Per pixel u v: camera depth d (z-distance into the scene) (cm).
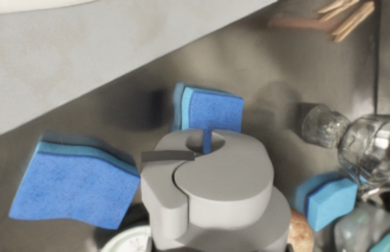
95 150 24.1
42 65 19.9
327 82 36.4
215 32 26.2
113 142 25.5
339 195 43.7
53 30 19.4
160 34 23.1
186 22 23.7
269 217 10.4
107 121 24.5
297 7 29.6
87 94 22.9
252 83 30.6
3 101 19.6
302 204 44.5
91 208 23.9
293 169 39.9
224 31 26.6
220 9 24.7
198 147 18.1
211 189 10.0
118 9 20.9
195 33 24.5
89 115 23.6
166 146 14.2
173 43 23.9
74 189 22.6
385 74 40.8
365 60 38.5
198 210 9.6
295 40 31.2
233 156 13.1
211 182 10.5
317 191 44.5
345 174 47.4
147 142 27.1
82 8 19.8
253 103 31.7
